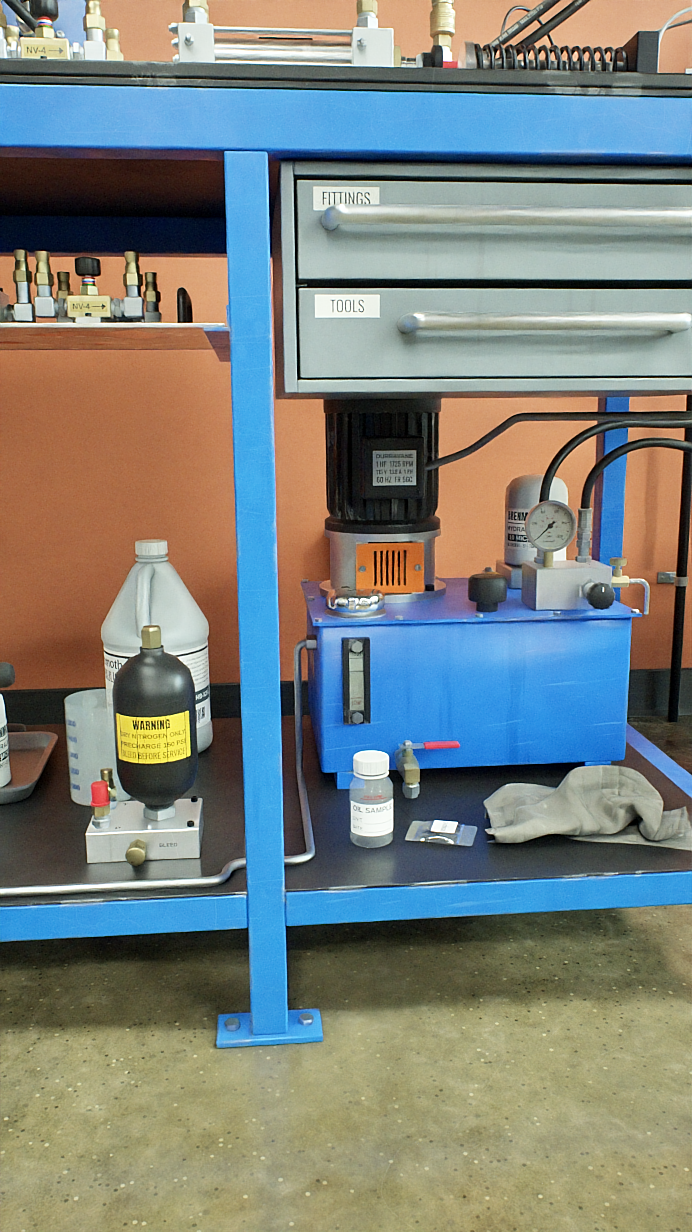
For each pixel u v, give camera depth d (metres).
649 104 0.888
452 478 2.014
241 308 0.890
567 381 0.952
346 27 1.830
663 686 2.143
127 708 1.047
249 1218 0.809
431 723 1.269
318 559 2.021
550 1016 1.077
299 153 0.876
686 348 0.962
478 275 0.930
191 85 0.850
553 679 1.273
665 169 0.921
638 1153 0.877
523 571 1.331
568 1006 1.095
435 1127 0.911
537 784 1.286
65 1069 0.997
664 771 1.337
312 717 1.443
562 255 0.934
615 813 1.117
